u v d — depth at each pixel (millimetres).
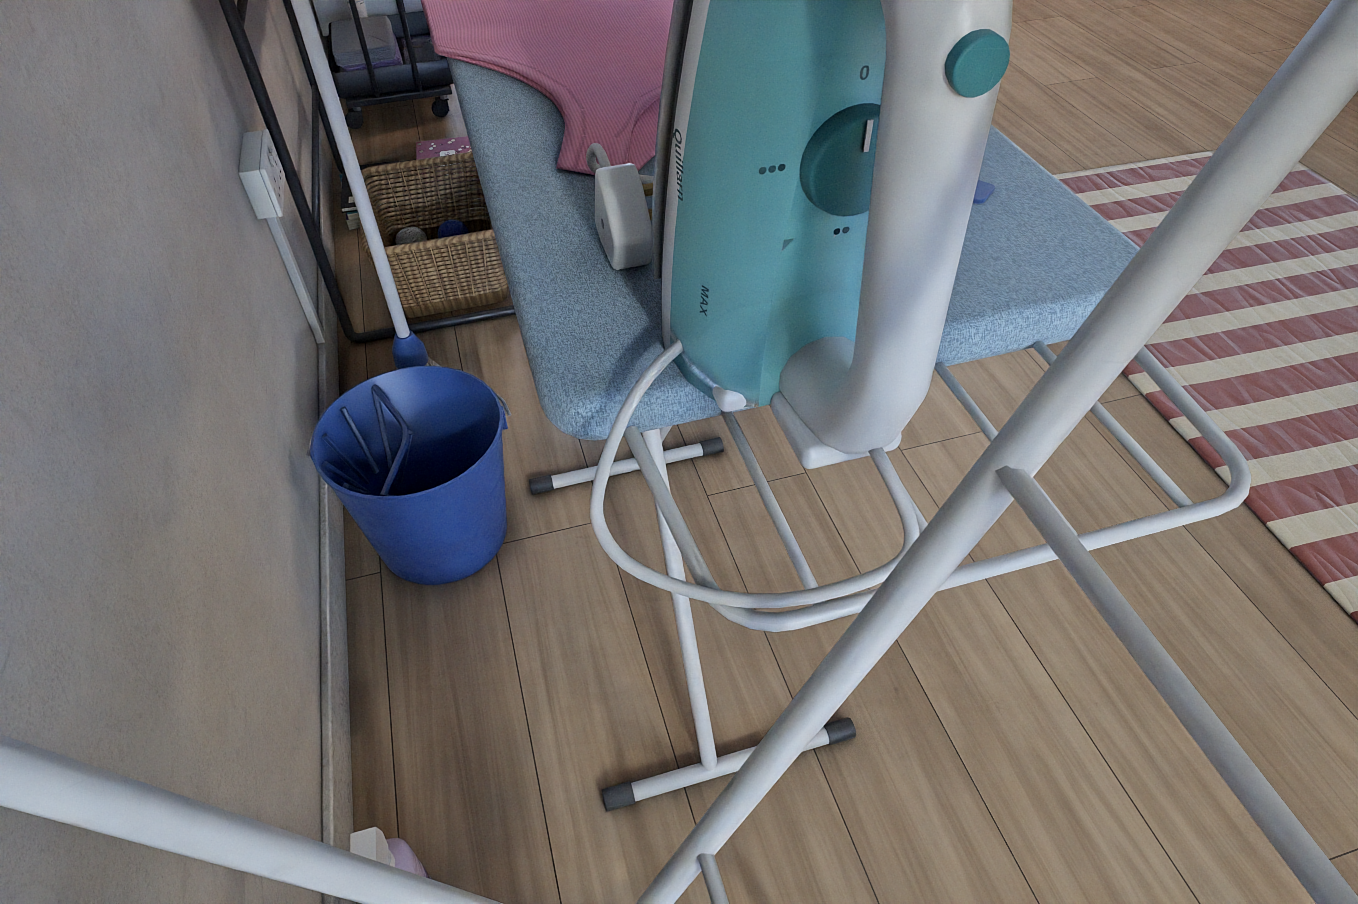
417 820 1135
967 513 232
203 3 1367
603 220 472
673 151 361
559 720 1230
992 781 1161
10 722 506
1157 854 1093
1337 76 157
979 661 1286
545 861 1097
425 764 1188
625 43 692
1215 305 1867
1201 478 1531
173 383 881
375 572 1413
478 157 583
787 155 310
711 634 1324
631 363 426
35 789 198
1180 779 1159
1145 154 2343
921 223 264
